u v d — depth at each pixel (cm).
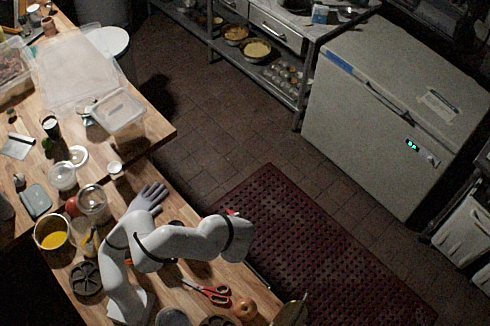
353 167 254.7
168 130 170.8
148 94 306.5
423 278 227.1
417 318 210.8
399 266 232.0
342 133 245.1
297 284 223.8
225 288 134.5
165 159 272.2
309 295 221.3
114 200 152.5
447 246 219.1
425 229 231.0
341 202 257.8
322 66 225.6
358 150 241.7
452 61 351.3
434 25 349.4
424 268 231.0
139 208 148.5
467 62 352.9
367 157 238.4
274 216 250.5
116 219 147.8
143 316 121.5
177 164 270.2
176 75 319.4
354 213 253.3
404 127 201.0
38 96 180.7
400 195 232.1
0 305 202.8
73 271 132.7
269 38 312.2
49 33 205.6
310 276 228.2
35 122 171.2
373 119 216.8
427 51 219.6
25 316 201.1
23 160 158.8
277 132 289.1
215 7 335.4
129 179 158.3
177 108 298.9
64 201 148.6
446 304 216.5
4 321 198.1
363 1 236.7
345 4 235.8
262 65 293.0
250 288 134.9
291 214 250.2
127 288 108.0
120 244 109.2
